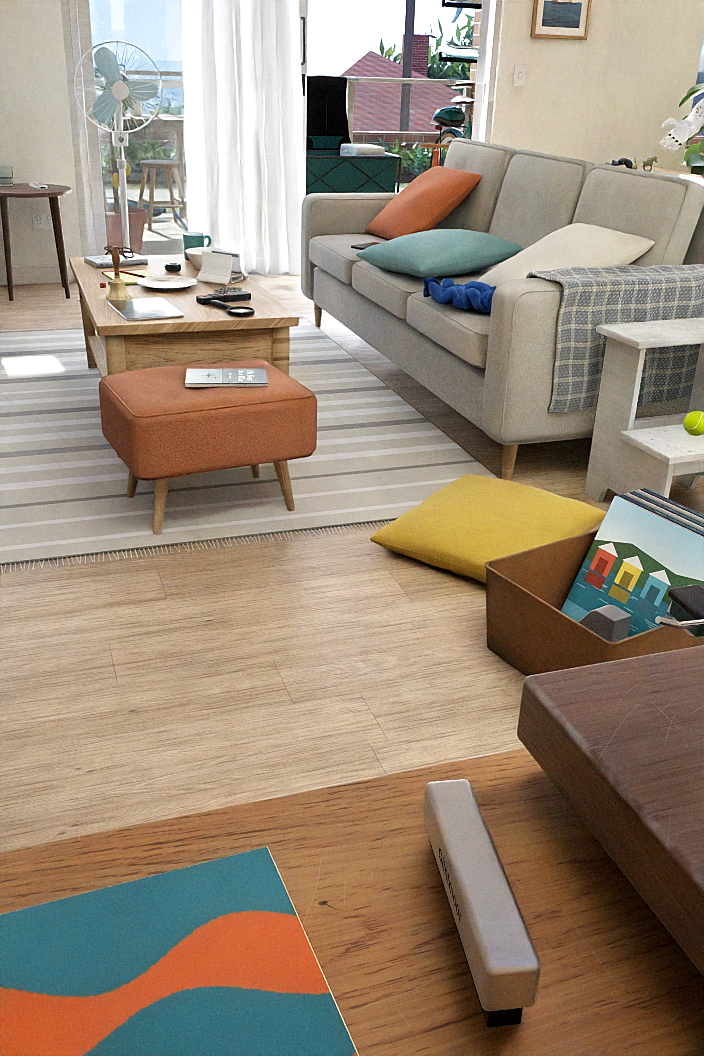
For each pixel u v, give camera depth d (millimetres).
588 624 2019
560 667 1893
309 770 1717
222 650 2057
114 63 4604
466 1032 385
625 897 450
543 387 2766
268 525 2605
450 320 2999
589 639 1797
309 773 1709
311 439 2572
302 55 5286
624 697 487
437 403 3618
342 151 7585
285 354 3031
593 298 2686
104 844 470
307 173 7236
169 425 2373
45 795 1637
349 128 7891
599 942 427
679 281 2757
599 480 2808
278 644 2085
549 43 5642
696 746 454
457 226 4142
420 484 2895
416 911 439
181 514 2650
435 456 3107
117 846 469
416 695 1932
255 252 5566
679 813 412
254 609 2215
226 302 3114
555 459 3134
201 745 1770
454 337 2973
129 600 2233
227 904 431
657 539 2032
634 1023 391
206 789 1663
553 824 493
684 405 2953
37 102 4930
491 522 2367
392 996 398
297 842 475
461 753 1773
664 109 6042
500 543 2310
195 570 2375
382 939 424
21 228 5148
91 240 5374
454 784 463
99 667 1985
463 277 3491
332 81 7580
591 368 2779
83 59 4960
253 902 432
